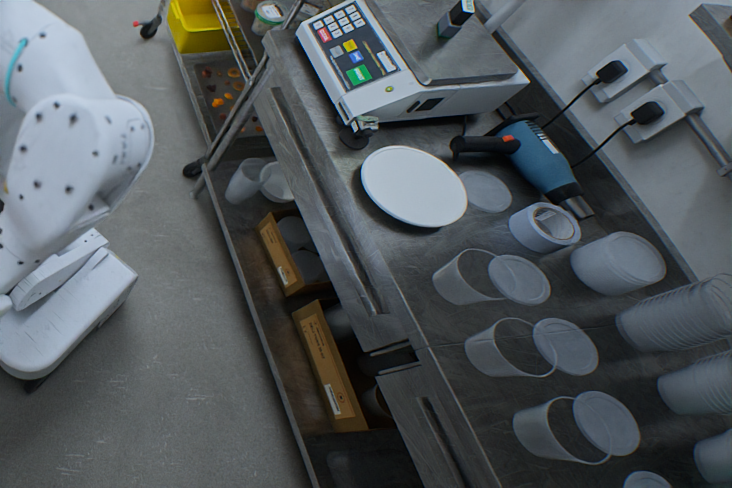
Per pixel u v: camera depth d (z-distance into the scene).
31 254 0.542
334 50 1.231
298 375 1.530
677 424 0.871
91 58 0.484
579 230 1.015
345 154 1.159
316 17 1.292
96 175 0.424
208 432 1.646
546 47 1.170
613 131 1.053
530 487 0.820
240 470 1.592
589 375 0.914
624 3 1.008
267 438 1.641
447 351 0.931
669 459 0.841
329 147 1.168
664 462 0.839
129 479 1.571
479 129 1.203
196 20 2.342
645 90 0.989
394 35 1.153
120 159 0.451
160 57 2.537
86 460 1.595
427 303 0.978
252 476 1.585
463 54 1.116
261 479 1.581
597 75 1.031
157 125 2.310
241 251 1.741
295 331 1.600
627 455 0.846
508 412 0.879
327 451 1.426
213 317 1.845
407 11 1.186
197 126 2.311
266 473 1.590
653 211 0.995
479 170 1.142
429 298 0.983
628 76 0.992
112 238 2.005
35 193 0.467
